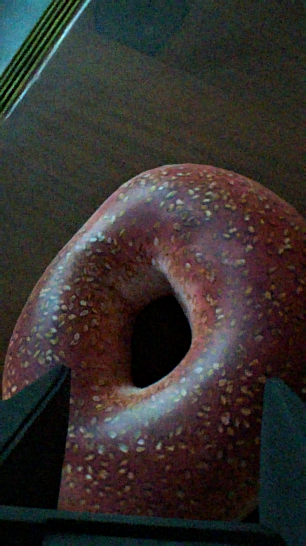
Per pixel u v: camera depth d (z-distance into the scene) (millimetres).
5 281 317
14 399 185
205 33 317
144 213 279
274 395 193
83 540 128
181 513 243
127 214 281
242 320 250
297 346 243
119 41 330
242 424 240
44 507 188
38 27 752
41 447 182
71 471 256
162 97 315
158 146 310
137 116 317
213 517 243
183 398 249
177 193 276
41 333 276
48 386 194
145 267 277
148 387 262
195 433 243
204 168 280
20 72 743
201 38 317
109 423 256
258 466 240
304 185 284
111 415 258
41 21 756
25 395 188
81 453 255
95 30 336
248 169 294
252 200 266
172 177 281
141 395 259
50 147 327
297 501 157
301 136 290
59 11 747
